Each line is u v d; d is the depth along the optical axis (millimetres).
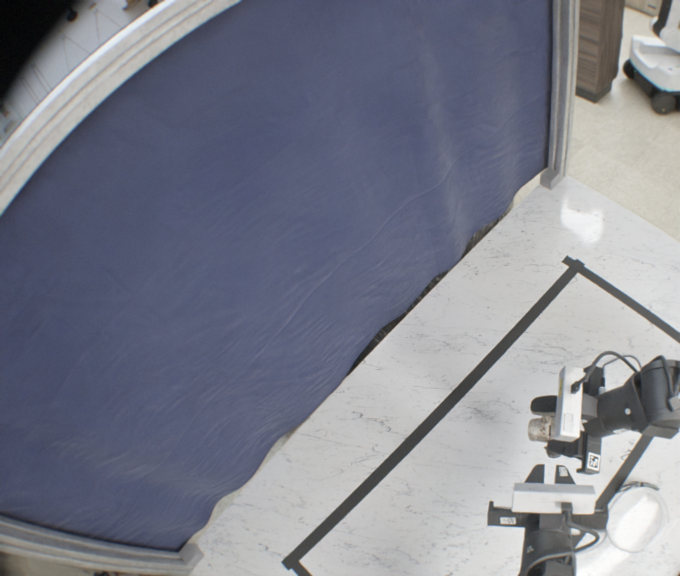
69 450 466
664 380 458
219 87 384
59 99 214
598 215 1051
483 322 967
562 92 855
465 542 783
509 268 1016
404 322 991
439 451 863
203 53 339
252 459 858
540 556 432
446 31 574
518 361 920
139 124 337
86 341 421
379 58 522
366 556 791
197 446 696
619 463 804
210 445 726
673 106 2375
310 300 742
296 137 512
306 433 911
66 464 471
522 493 460
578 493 449
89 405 462
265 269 615
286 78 440
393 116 620
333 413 923
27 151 219
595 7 1896
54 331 373
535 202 1090
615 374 880
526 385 896
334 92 515
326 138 550
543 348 925
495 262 1027
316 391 895
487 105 768
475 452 853
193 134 400
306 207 607
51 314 359
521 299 979
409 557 782
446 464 851
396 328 987
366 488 848
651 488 746
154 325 495
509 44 706
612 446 820
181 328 534
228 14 326
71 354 409
